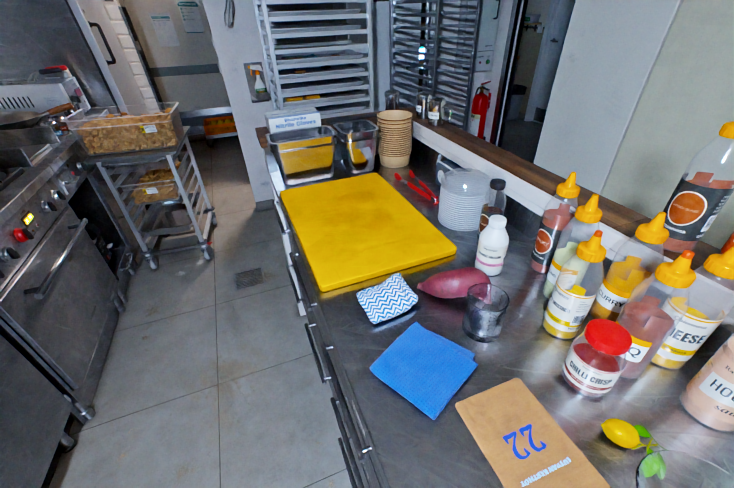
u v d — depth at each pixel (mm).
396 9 2777
